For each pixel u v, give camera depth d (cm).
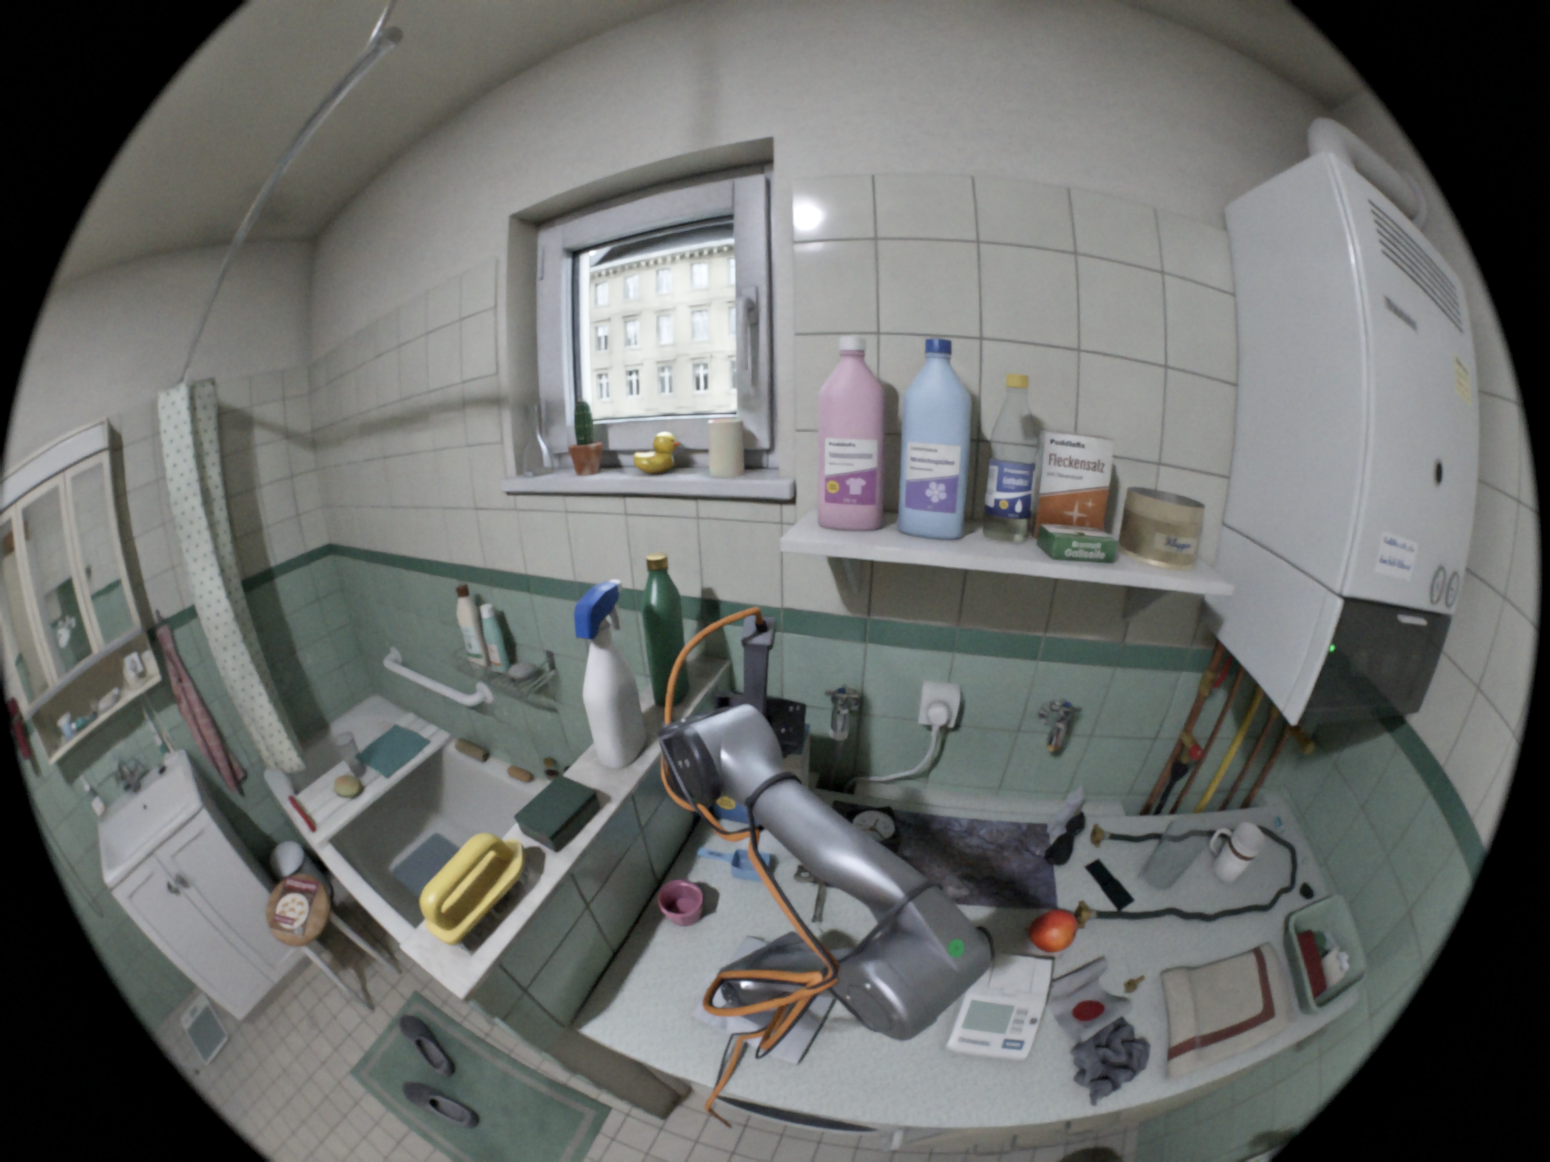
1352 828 31.0
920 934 21.3
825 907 64.9
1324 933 22.4
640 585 93.6
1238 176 31.9
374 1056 55.5
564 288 86.5
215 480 74.8
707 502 83.0
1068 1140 41.3
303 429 121.5
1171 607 62.6
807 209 60.9
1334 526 27.5
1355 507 23.5
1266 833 52.1
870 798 88.1
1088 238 49.1
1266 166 27.1
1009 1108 27.1
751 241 72.3
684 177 72.6
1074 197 47.2
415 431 102.4
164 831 36.9
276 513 115.3
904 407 56.9
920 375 54.7
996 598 72.8
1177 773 63.2
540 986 38.9
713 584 88.2
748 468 89.4
